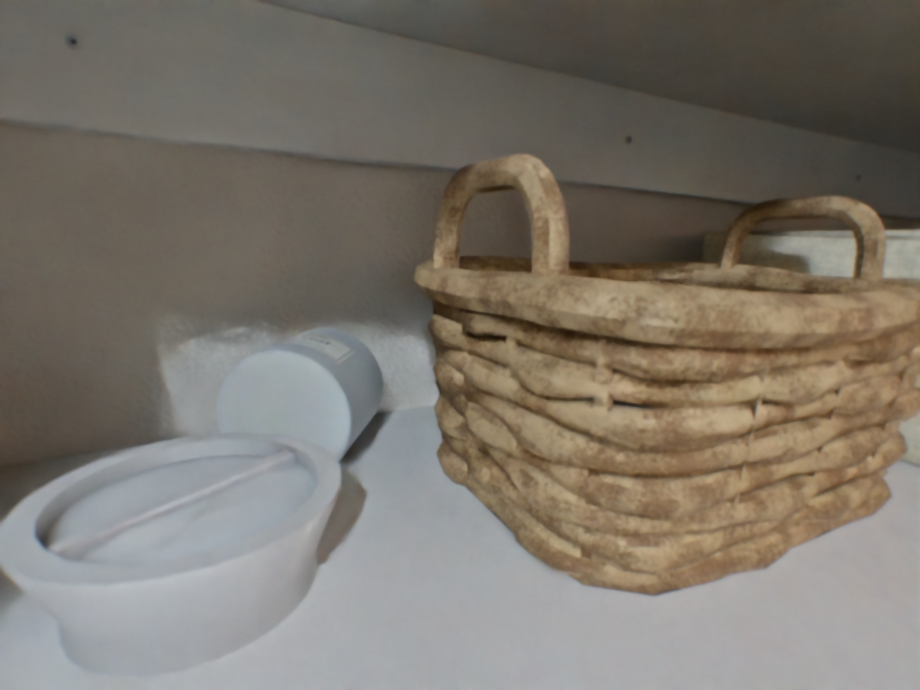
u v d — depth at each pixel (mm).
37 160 285
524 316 202
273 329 364
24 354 301
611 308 170
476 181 235
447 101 369
